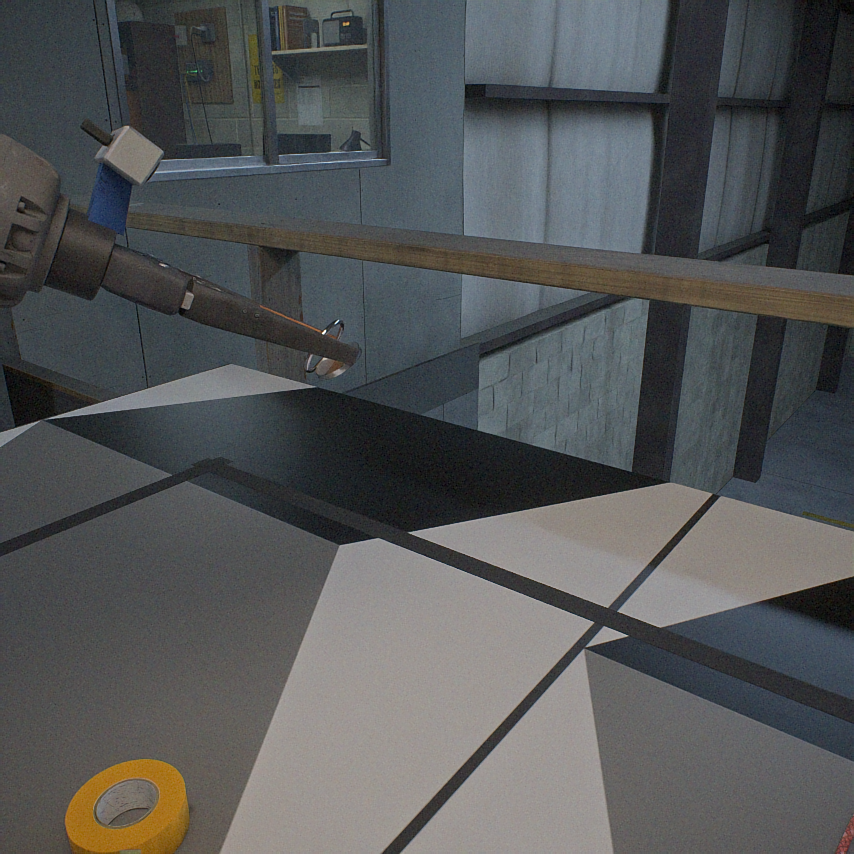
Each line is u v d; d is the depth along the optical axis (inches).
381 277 152.12
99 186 18.73
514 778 19.48
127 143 17.61
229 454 38.30
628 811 18.55
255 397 46.12
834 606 26.32
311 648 24.28
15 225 17.17
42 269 18.16
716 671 23.24
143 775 18.46
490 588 27.36
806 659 23.74
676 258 44.31
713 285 38.57
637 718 21.42
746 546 30.01
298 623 25.48
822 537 30.64
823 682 22.78
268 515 32.41
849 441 452.09
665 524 31.64
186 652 24.10
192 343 120.52
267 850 17.58
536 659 23.76
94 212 18.89
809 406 506.96
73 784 19.33
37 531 31.16
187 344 119.83
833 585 27.50
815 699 22.10
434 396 175.49
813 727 21.10
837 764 19.89
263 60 120.94
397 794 19.03
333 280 141.83
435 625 25.37
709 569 28.48
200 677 23.02
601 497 33.90
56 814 18.50
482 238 51.79
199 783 19.35
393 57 141.25
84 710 21.75
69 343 104.80
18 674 23.16
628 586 27.46
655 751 20.31
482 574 28.18
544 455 38.13
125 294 18.54
